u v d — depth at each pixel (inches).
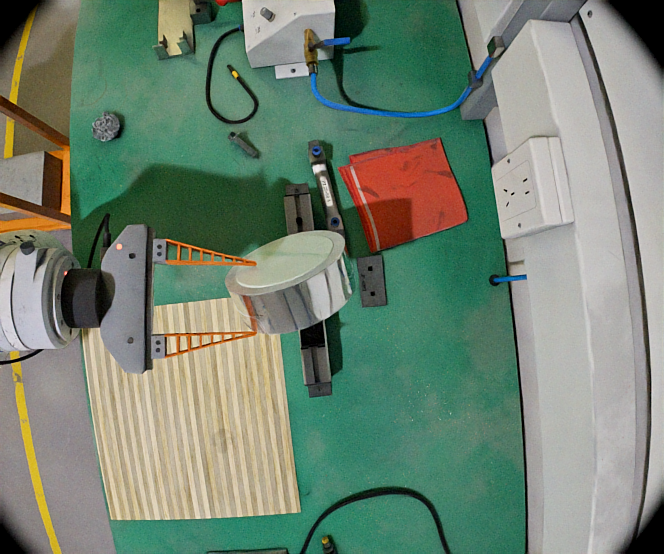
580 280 12.36
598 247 12.26
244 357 21.51
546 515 15.35
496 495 21.18
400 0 22.38
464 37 22.37
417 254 21.74
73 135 22.09
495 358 21.50
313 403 21.44
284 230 21.82
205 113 22.10
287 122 22.06
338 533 21.13
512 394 21.42
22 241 14.38
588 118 12.44
